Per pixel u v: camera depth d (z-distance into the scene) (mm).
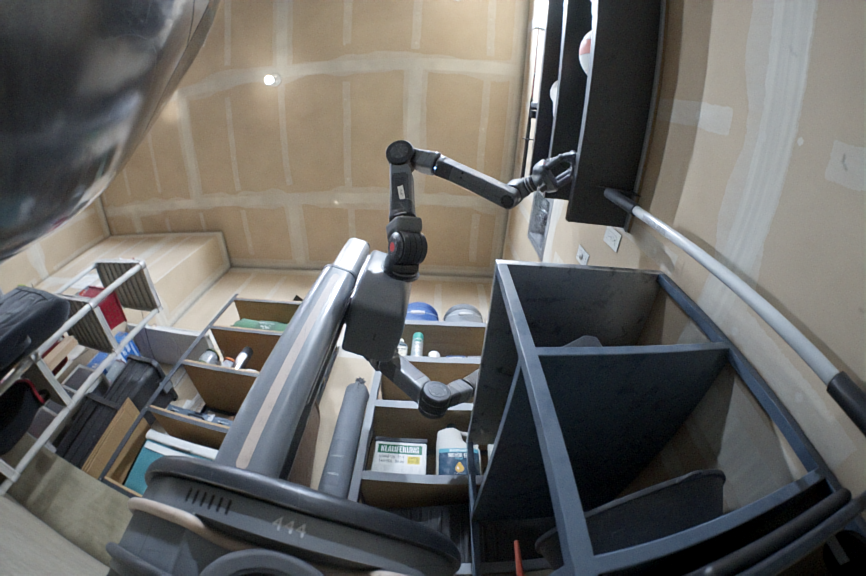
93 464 798
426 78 2377
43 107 170
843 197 259
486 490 761
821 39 221
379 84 2396
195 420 1161
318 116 2516
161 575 163
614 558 226
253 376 1454
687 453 610
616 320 864
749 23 360
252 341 1812
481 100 2473
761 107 404
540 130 1328
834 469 226
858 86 188
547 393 428
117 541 572
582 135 856
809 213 334
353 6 2024
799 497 252
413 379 1105
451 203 2957
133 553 185
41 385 763
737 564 146
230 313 2557
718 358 521
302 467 1266
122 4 195
